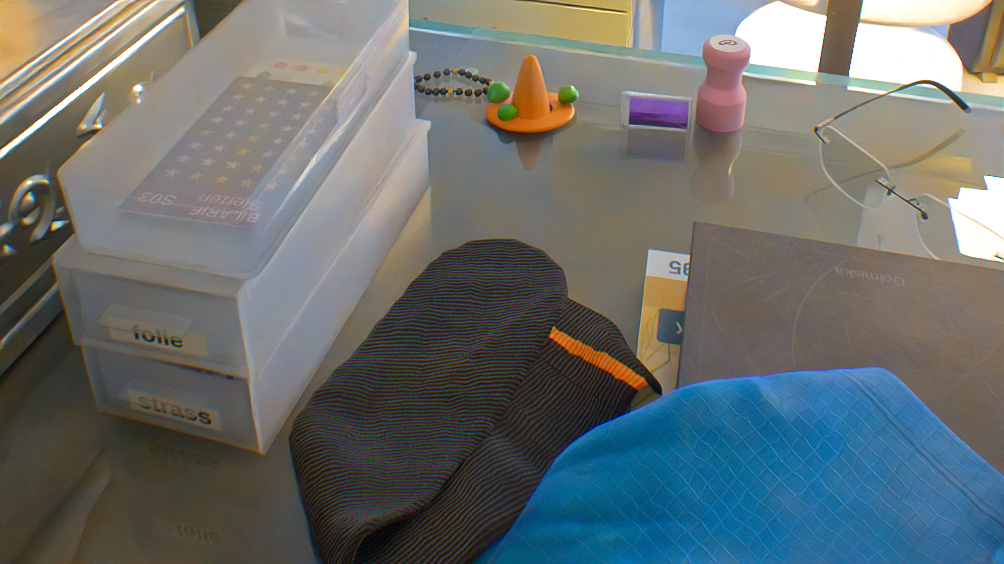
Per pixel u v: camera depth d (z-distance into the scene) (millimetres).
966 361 401
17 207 444
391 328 466
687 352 402
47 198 464
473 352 451
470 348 455
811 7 1377
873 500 341
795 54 1547
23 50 453
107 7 493
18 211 445
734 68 597
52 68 454
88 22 479
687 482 345
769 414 360
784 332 412
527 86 617
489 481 388
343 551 338
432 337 463
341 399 424
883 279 441
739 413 360
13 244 448
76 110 478
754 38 1599
